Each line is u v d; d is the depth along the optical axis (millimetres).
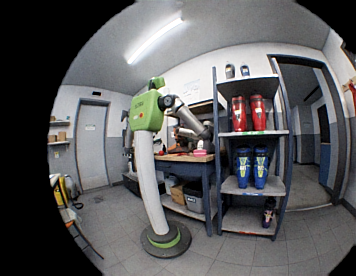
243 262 451
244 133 682
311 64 701
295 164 3370
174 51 1074
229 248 628
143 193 597
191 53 1198
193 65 1323
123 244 406
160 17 328
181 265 416
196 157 747
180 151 1177
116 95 1612
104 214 662
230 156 1148
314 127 2825
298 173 2368
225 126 1197
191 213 908
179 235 708
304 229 584
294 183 1797
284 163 961
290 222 781
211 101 989
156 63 1246
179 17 427
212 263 467
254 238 708
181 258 492
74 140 646
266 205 754
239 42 965
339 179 659
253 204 1115
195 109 1153
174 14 352
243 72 767
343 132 603
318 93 1820
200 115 1314
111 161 1666
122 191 1520
